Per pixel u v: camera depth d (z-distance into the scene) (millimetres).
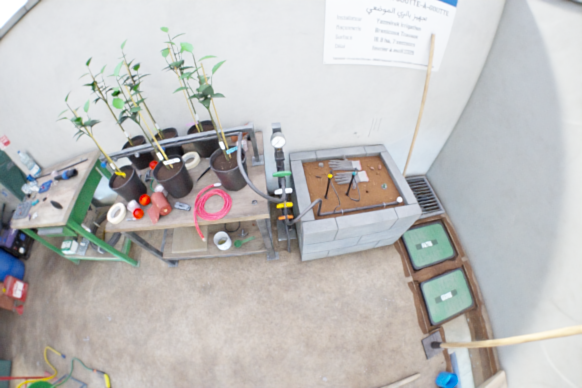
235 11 697
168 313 1216
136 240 1042
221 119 1162
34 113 714
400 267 1363
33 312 958
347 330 1136
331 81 1045
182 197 959
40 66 528
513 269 838
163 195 916
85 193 1026
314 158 1402
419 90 1104
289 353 1069
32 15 301
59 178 926
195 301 1283
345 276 1365
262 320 1208
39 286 1161
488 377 698
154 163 1065
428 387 791
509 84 739
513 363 585
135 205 886
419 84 1068
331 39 847
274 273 1409
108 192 1507
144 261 1462
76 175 955
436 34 784
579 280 318
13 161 884
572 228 414
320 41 857
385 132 1389
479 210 1206
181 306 1255
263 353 1072
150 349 1035
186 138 858
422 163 1736
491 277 1039
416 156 1643
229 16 711
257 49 862
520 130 751
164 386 876
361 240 1275
